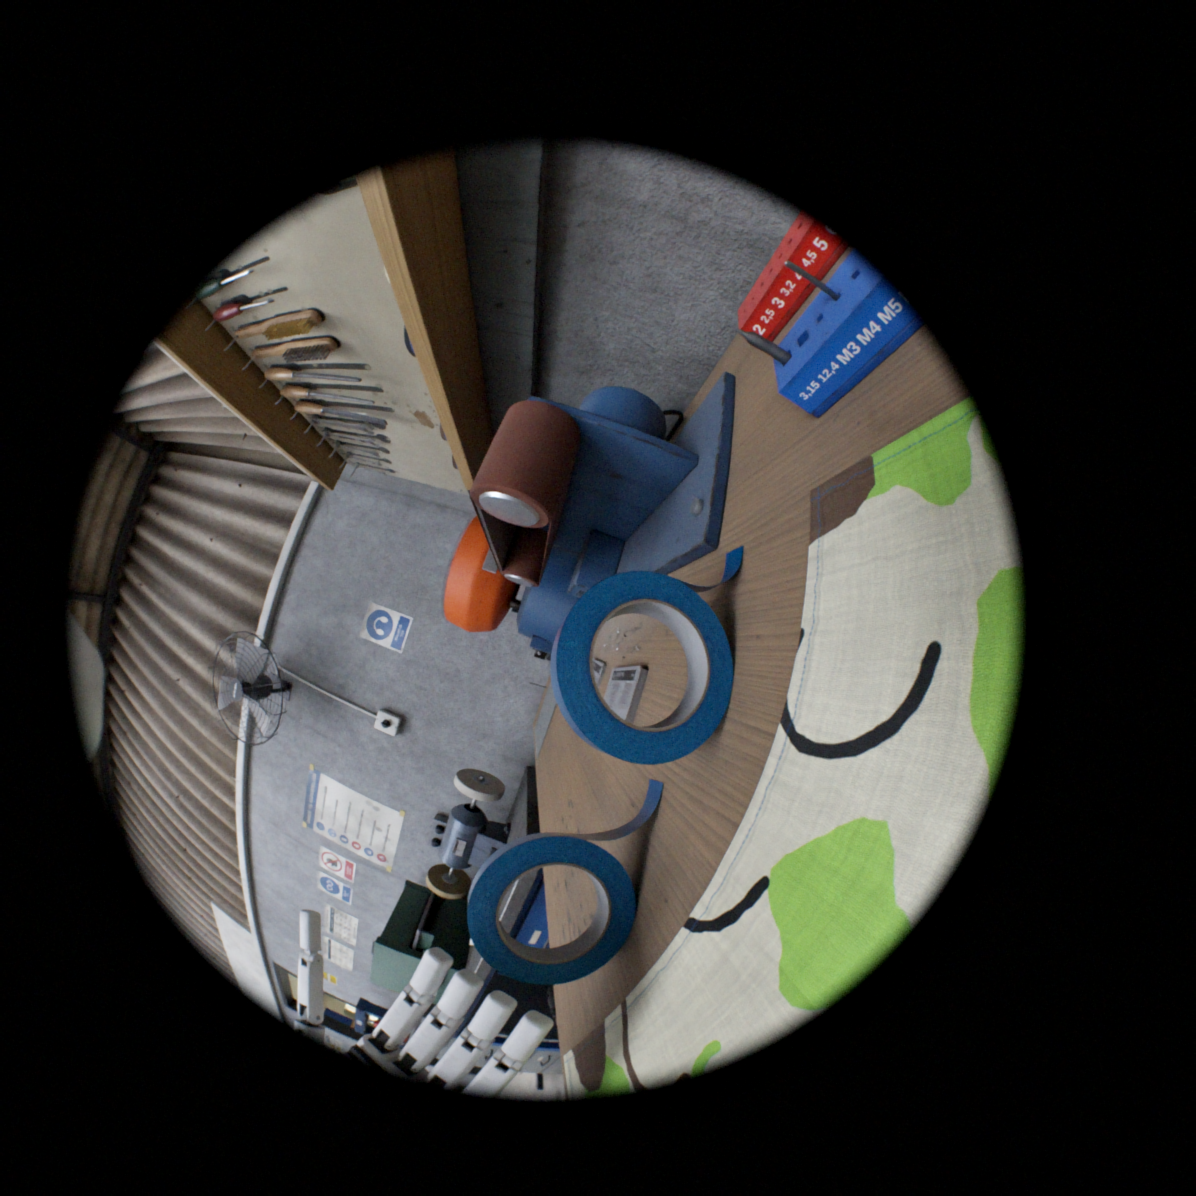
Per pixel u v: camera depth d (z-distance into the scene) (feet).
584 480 1.242
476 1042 0.212
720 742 0.493
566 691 0.483
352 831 3.697
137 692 3.695
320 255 0.584
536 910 2.027
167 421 2.869
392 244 0.446
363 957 3.401
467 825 3.045
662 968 0.307
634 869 0.561
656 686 0.853
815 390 0.345
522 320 1.021
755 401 0.648
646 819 0.578
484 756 3.929
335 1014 3.889
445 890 2.920
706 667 0.525
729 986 0.189
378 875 3.654
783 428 0.512
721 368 0.935
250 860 3.437
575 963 0.396
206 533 4.023
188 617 3.922
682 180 0.309
